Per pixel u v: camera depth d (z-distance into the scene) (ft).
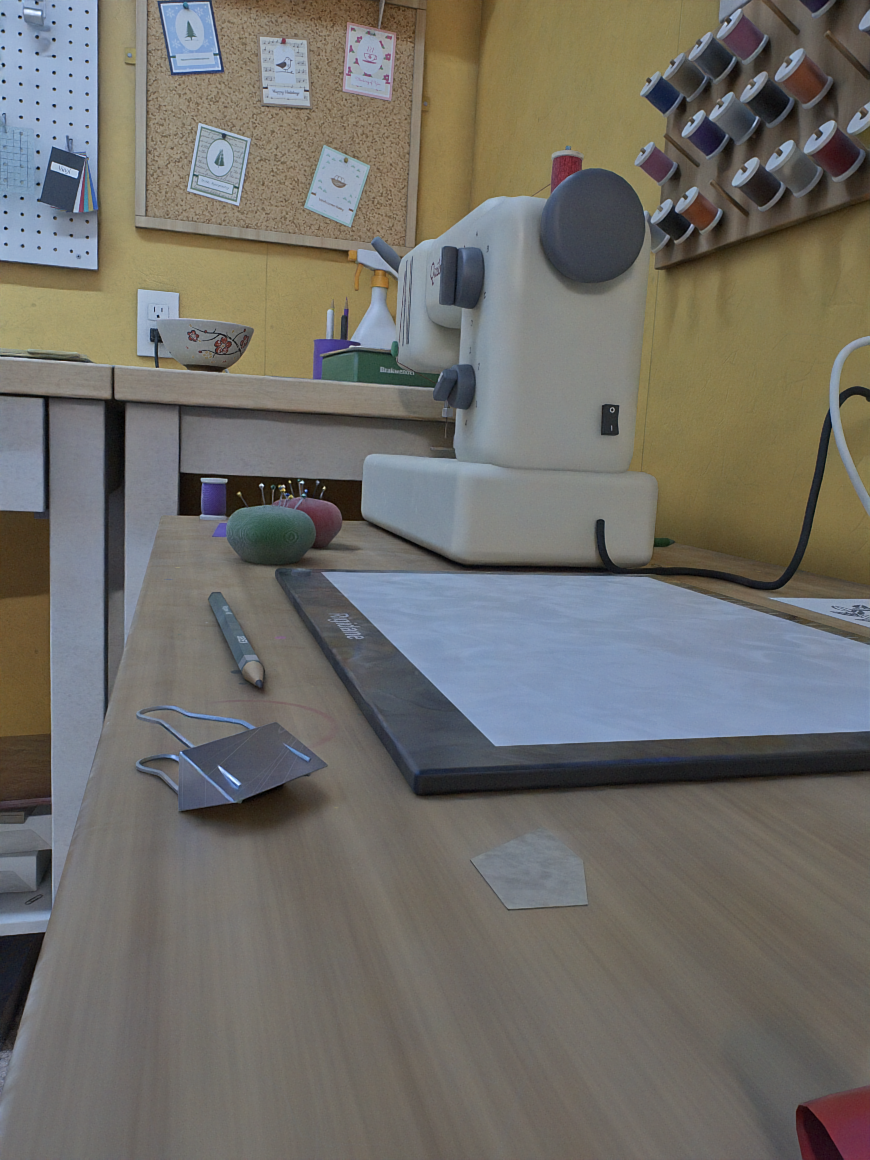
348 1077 0.406
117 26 4.932
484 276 2.134
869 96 2.268
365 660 1.099
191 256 5.213
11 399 3.198
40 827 4.011
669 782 0.802
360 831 0.665
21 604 5.256
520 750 0.797
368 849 0.637
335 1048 0.425
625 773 0.784
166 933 0.515
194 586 1.707
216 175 5.139
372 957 0.503
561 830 0.687
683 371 3.182
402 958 0.503
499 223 2.062
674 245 3.165
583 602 1.626
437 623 1.356
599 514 2.195
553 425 2.128
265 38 5.097
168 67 4.992
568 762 0.773
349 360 4.143
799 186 2.419
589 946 0.526
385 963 0.497
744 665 1.185
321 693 1.026
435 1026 0.446
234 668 1.116
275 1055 0.418
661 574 2.245
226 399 3.358
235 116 5.122
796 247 2.602
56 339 5.090
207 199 5.150
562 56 4.248
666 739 0.851
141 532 3.443
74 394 3.216
